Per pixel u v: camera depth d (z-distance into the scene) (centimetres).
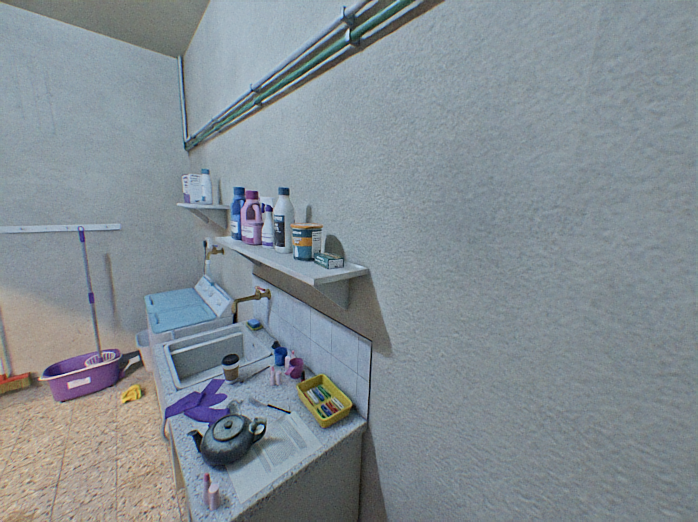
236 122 158.6
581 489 47.7
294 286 122.7
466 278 60.1
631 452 42.3
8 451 164.8
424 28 62.2
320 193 100.1
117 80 224.0
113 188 232.9
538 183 48.2
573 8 42.6
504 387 56.1
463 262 60.3
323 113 94.1
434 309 67.2
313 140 100.3
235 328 155.1
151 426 185.5
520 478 55.4
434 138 62.8
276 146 123.2
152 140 245.3
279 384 107.1
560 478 50.0
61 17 194.7
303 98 102.7
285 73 111.1
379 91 74.1
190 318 178.3
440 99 60.8
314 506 81.4
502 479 58.3
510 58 49.7
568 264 46.1
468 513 65.4
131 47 226.4
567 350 47.3
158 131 247.1
